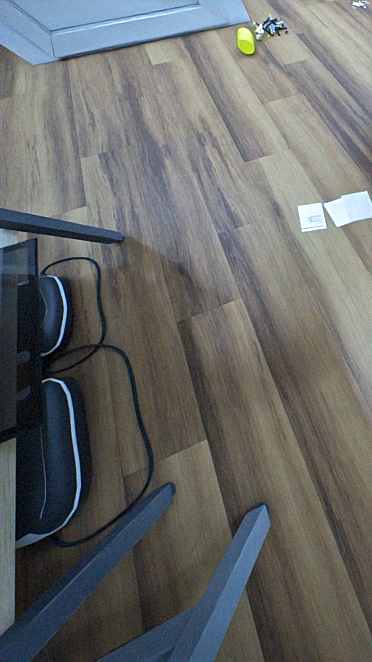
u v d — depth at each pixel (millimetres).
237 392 546
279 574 429
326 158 837
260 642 397
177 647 285
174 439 510
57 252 693
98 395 544
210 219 736
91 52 1110
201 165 827
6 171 820
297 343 588
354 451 500
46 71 1056
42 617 286
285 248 694
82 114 939
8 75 1045
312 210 748
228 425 520
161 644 299
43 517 412
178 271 667
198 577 428
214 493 474
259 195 773
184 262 678
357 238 707
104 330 598
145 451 502
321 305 626
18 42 996
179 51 1116
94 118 929
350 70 1048
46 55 1063
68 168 824
